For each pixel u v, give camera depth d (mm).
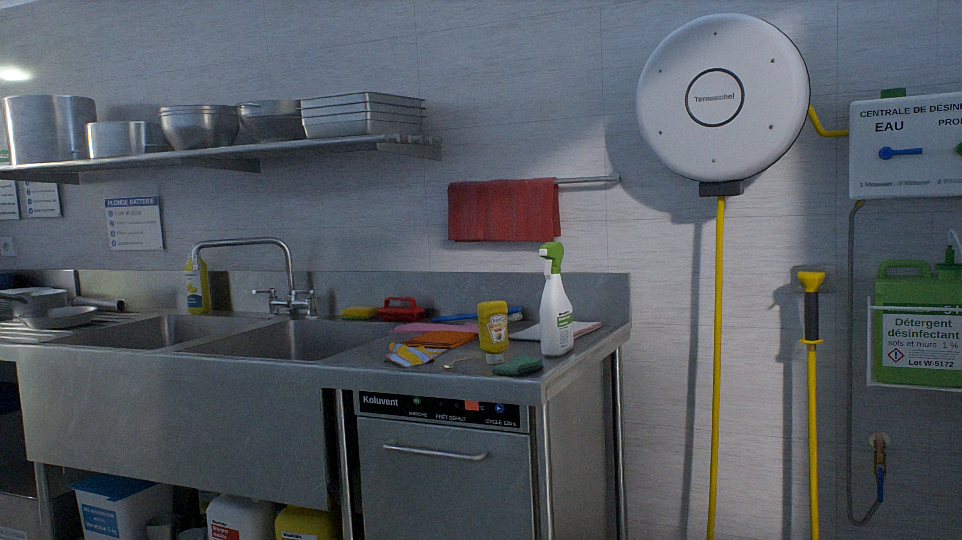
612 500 2320
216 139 2522
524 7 2245
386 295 2548
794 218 1997
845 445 2014
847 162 1927
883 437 1968
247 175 2786
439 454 1703
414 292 2499
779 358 2057
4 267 3467
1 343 2362
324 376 1825
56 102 2766
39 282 3324
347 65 2539
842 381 1997
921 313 1760
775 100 1793
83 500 2483
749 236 2051
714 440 2008
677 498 2231
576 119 2219
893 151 1745
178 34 2843
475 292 2400
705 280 2116
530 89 2269
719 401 2001
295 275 2707
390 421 1815
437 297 2463
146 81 2944
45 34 3154
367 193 2568
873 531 2011
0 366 3572
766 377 2078
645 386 2230
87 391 2237
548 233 2229
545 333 1843
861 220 1930
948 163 1728
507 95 2303
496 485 1709
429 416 1758
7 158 3339
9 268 3453
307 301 2610
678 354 2175
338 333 2519
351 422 2067
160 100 2925
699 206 2098
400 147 2196
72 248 3252
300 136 2406
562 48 2211
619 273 2189
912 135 1752
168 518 2454
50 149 2768
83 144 2841
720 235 1956
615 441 2190
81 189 3181
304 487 1920
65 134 2789
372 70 2499
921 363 1773
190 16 2807
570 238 2273
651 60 1911
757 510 2135
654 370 2212
